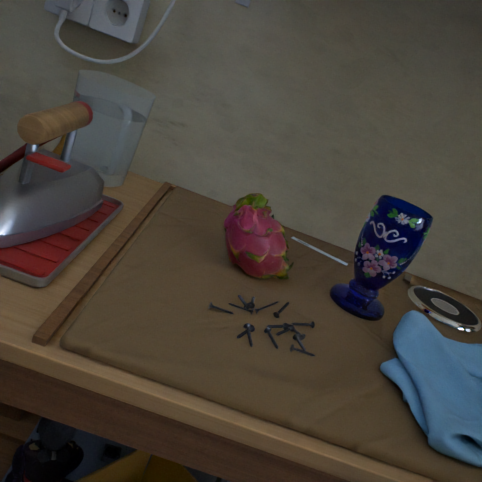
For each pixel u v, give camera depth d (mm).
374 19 809
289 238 851
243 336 522
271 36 828
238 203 616
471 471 454
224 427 422
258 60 842
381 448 439
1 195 519
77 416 480
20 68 875
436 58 821
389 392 525
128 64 860
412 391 512
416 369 541
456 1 791
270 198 921
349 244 940
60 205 577
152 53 851
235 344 503
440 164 878
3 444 990
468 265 937
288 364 505
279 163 898
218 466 488
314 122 870
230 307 567
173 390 429
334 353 557
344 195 909
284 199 920
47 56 865
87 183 632
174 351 458
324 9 809
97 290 505
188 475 763
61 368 414
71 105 601
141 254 606
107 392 419
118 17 816
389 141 871
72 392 471
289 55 836
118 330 456
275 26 823
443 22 803
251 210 608
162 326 486
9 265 498
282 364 501
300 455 426
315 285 710
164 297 536
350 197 910
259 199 616
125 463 758
